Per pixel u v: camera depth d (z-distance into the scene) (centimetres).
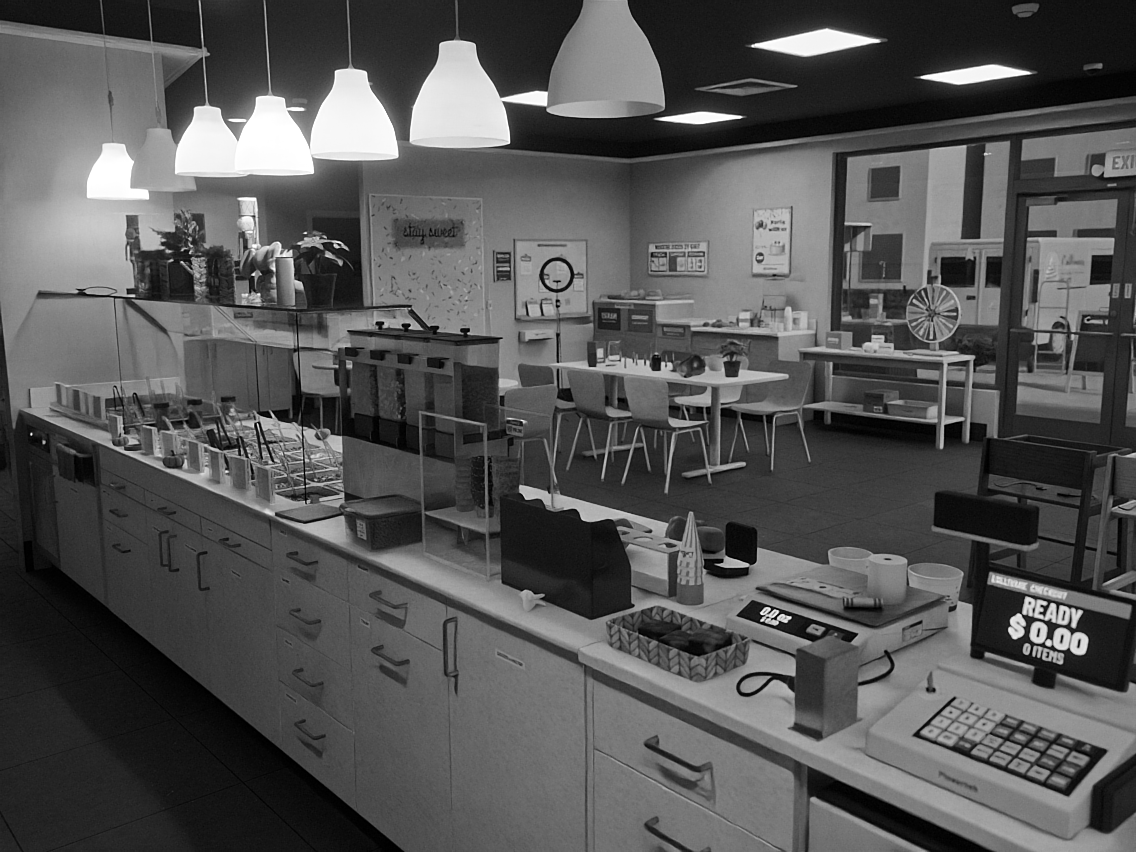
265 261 348.9
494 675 224.8
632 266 1203.7
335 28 584.9
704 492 709.4
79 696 386.4
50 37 517.8
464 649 233.2
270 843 287.4
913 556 554.7
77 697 385.6
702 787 178.5
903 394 947.7
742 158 1062.0
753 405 811.7
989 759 142.7
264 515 306.9
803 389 797.7
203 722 362.8
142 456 398.3
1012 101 826.1
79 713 372.0
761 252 1054.1
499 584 236.7
